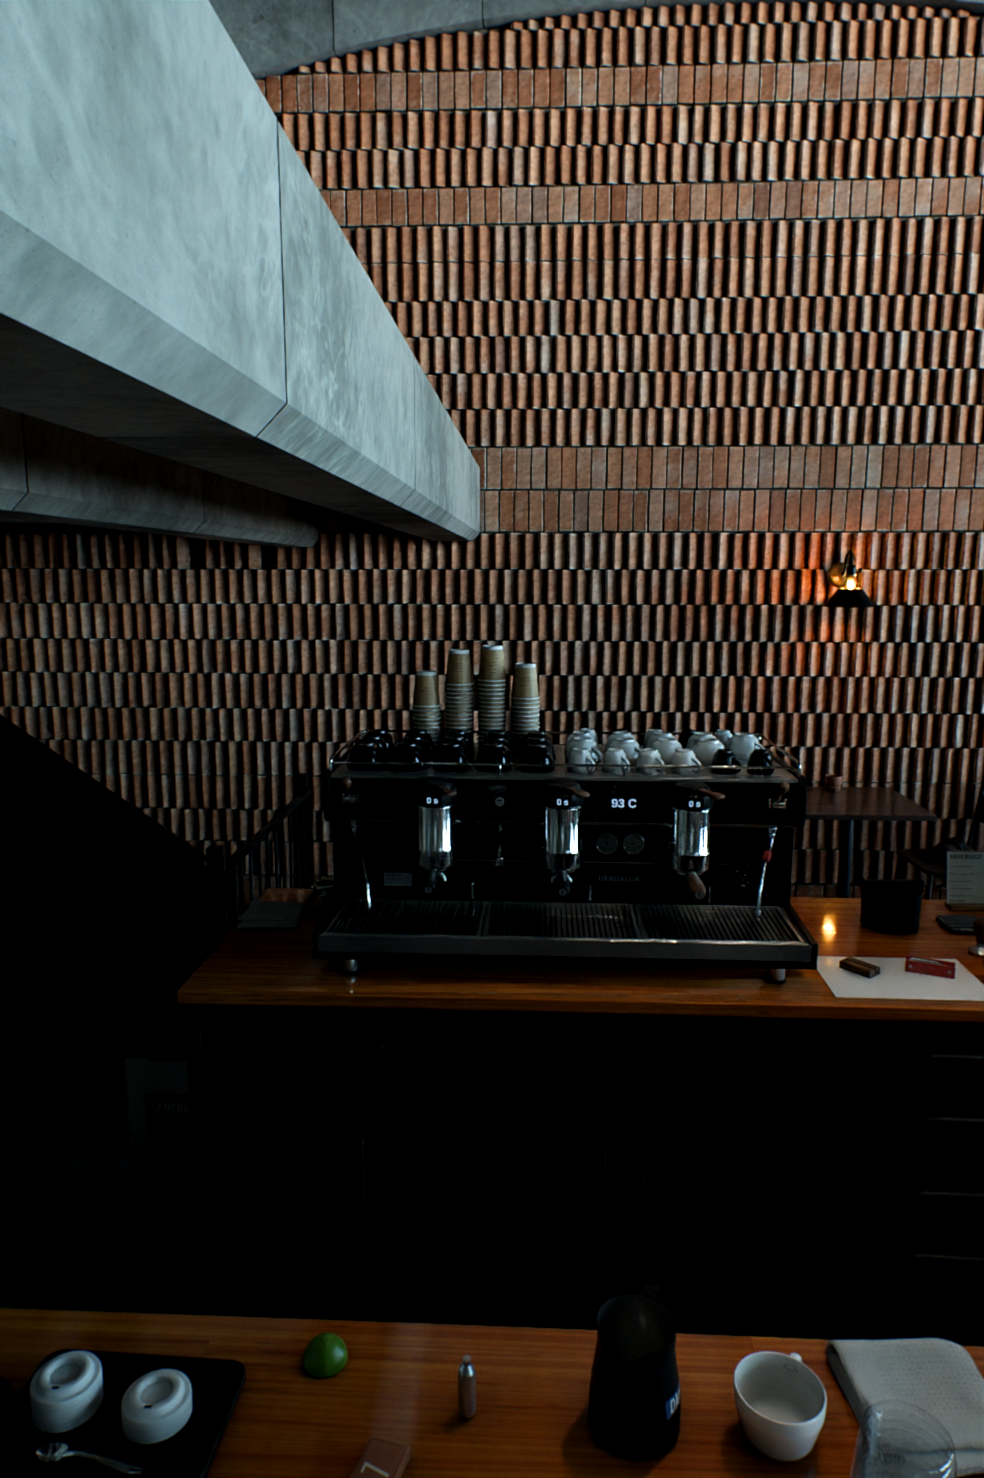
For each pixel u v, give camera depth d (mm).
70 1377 997
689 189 4652
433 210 4719
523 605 5003
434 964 2296
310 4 4548
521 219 4709
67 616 5133
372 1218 2239
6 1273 2554
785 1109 2144
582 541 4947
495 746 2310
